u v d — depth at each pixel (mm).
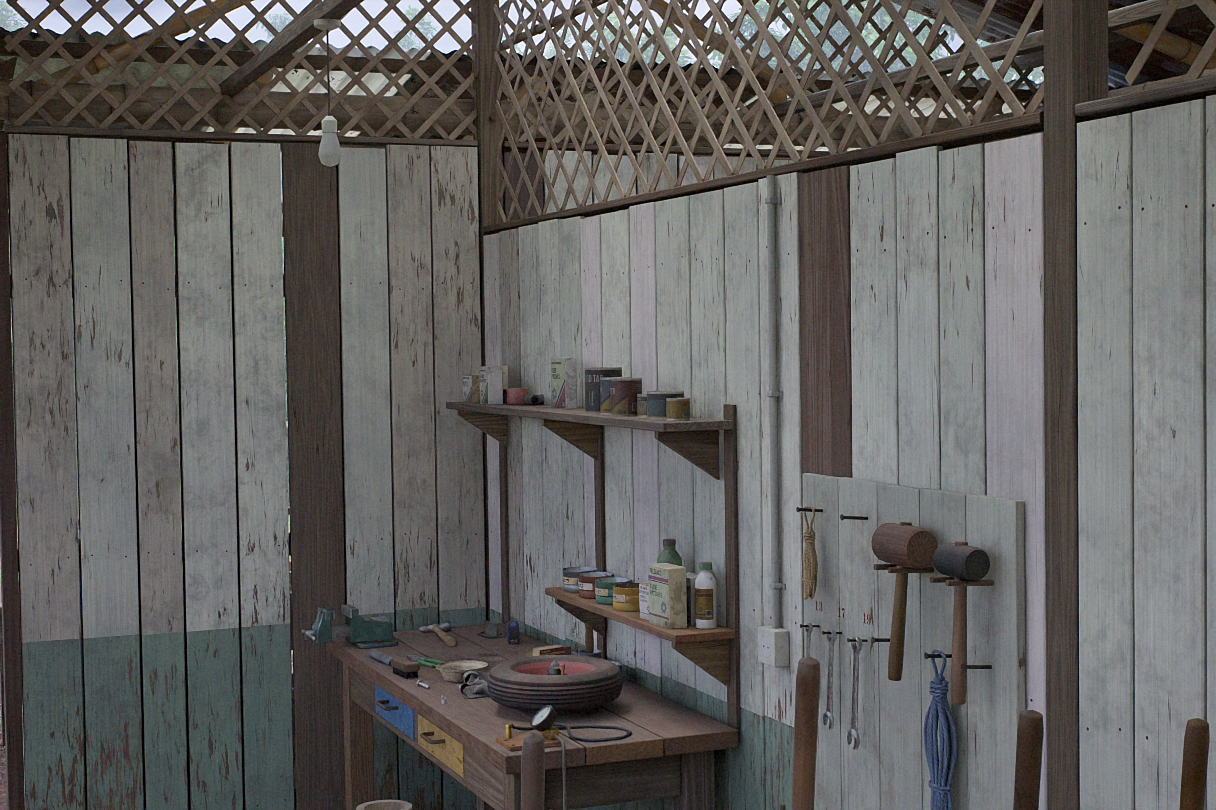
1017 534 3159
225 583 5705
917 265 3474
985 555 3190
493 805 4247
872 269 3633
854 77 6717
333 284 5815
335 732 5861
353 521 5864
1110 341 2931
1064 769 3080
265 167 5717
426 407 5952
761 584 4143
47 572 5488
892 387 3574
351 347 5845
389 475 5908
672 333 4571
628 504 4878
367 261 5858
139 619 5660
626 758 4131
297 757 5814
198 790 5690
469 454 6016
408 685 4854
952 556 3207
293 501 5784
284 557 5778
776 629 4030
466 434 6010
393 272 5894
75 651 5528
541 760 1988
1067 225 3030
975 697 3290
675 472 4578
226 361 5686
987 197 3246
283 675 5787
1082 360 3001
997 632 3218
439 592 5992
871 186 3628
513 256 5717
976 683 3285
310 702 5826
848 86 5954
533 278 5545
